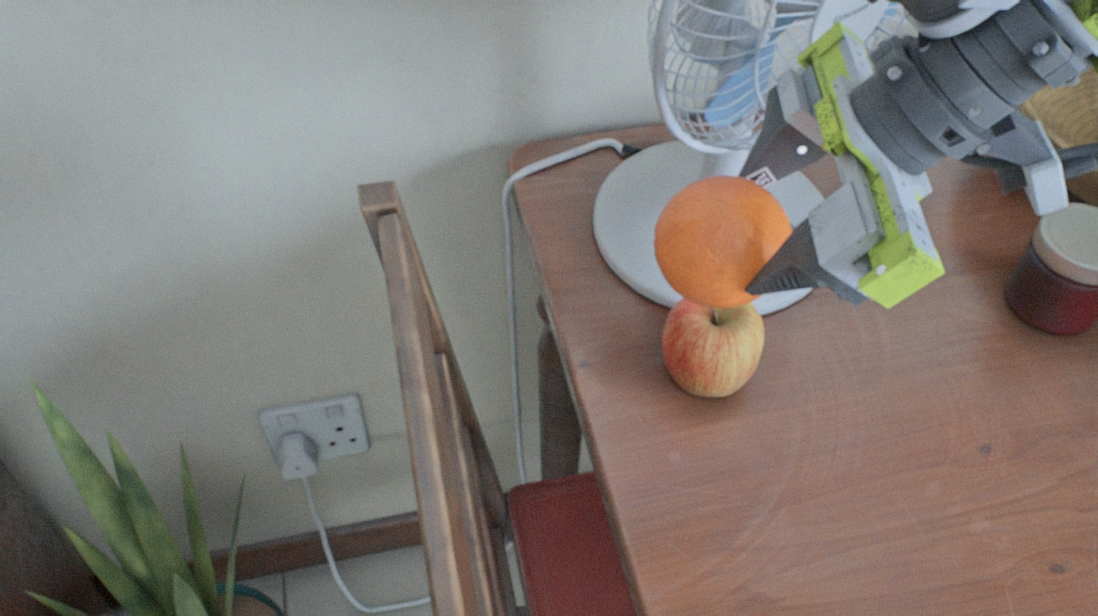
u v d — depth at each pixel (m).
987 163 0.534
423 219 1.034
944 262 0.868
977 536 0.696
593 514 1.026
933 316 0.827
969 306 0.836
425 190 1.006
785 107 0.567
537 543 1.005
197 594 1.112
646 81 0.970
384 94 0.909
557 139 0.964
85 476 0.989
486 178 1.013
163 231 0.966
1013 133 0.508
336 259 1.047
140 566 1.075
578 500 1.038
